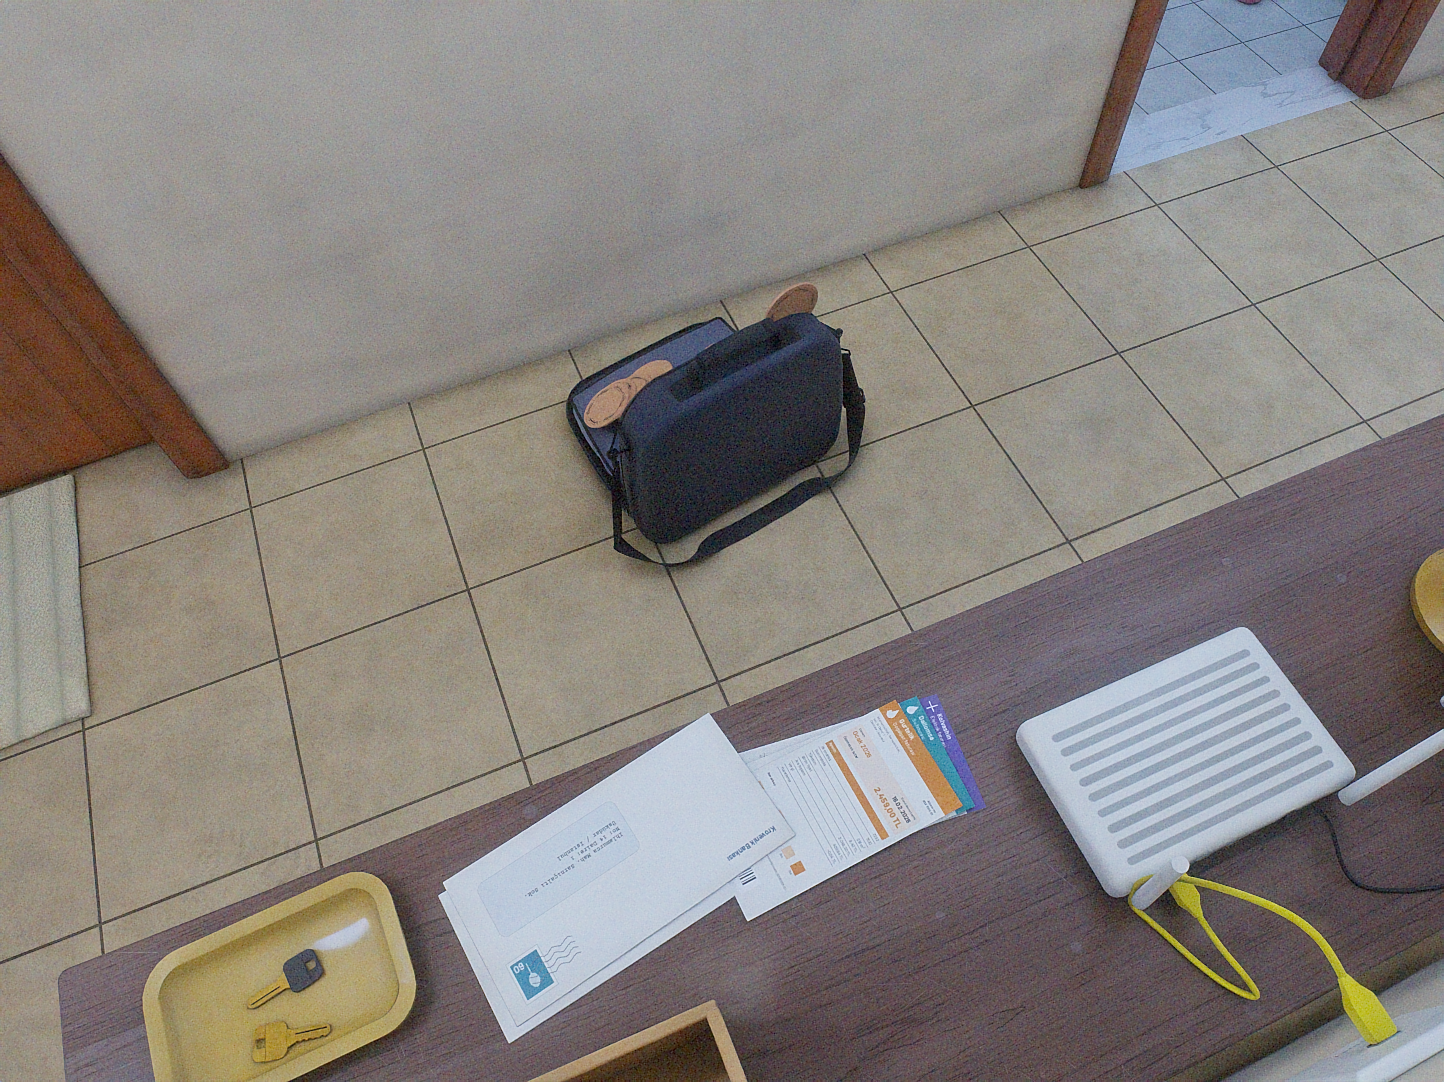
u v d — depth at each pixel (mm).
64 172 1357
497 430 1917
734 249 1980
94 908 1466
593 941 664
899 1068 621
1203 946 652
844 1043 630
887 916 670
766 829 699
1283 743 690
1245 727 697
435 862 699
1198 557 807
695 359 1546
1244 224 2151
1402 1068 418
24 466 1845
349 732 1603
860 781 716
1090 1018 632
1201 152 2281
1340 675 749
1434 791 699
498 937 668
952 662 766
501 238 1741
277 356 1750
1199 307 2026
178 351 1660
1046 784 695
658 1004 646
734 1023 638
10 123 1279
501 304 1859
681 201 1832
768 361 1545
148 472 1894
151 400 1699
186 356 1675
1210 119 2344
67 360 1708
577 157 1671
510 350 1960
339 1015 645
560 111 1590
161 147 1385
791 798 711
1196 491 1791
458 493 1843
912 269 2107
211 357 1696
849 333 2018
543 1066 628
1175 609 783
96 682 1663
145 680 1663
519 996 648
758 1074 622
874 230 2093
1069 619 782
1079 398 1912
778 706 752
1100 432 1867
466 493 1842
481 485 1850
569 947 663
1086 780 682
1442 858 675
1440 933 833
